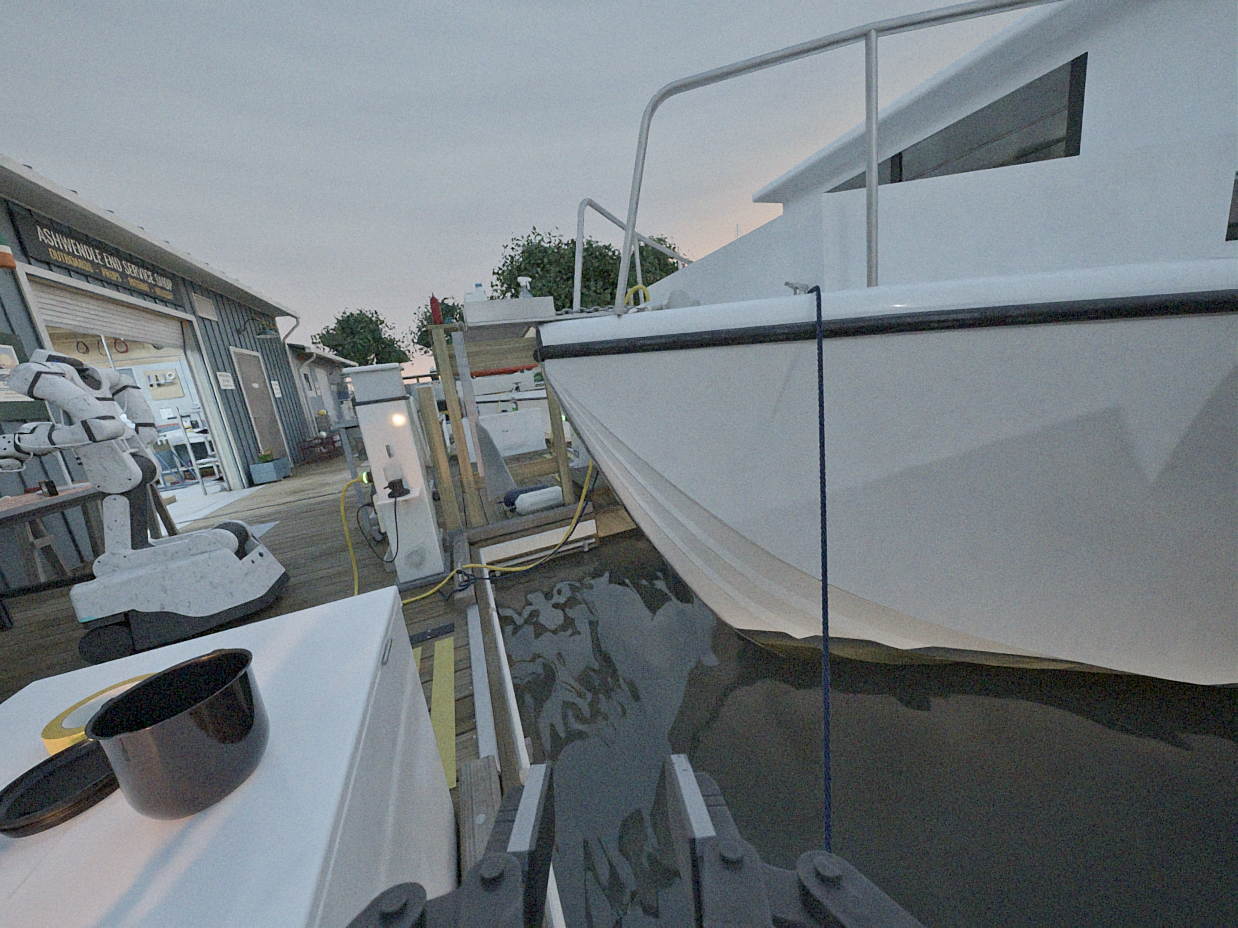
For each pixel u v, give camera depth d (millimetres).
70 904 312
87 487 2150
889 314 866
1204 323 769
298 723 471
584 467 3659
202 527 3978
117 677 607
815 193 2518
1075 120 1490
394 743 576
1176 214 934
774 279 1130
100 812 388
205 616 1831
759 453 1132
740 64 888
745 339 957
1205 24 1212
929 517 1102
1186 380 834
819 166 2331
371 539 2955
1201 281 750
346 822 381
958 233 964
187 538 2014
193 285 5681
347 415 2672
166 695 416
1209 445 904
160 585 1759
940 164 2506
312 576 2423
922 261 981
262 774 408
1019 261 971
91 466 1728
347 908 349
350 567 2484
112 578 1710
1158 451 925
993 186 940
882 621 1366
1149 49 1313
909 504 1097
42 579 2745
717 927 68
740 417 1094
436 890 628
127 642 1735
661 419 1168
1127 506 999
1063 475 984
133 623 1720
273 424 7314
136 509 1858
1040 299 808
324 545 2958
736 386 1049
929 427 985
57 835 370
